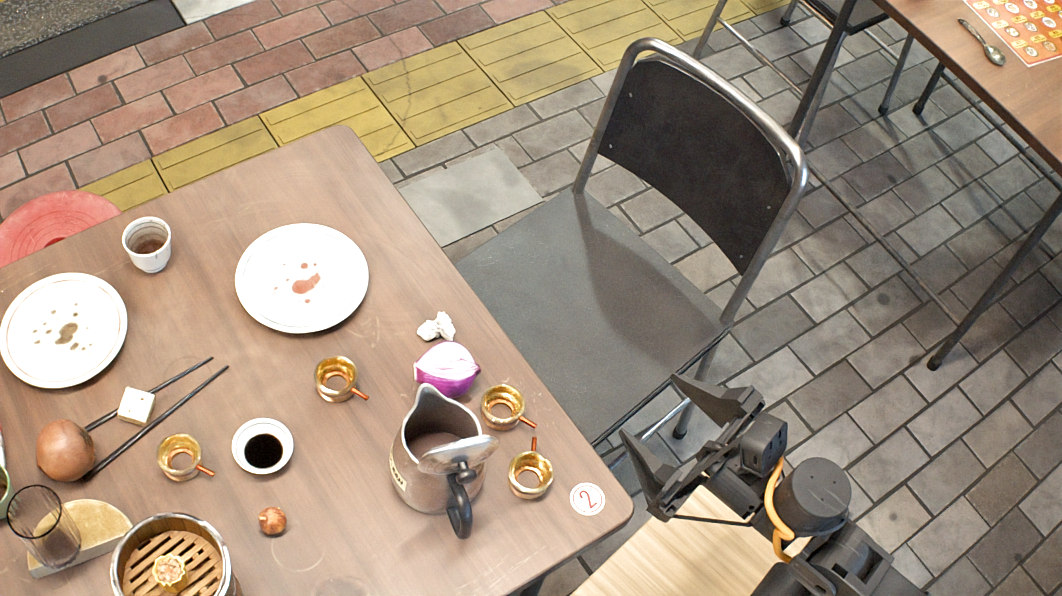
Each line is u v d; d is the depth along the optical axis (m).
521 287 1.768
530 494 1.234
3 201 2.299
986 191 2.751
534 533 1.221
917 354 2.390
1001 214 2.708
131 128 2.475
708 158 1.681
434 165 2.529
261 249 1.384
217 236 1.406
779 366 2.318
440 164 2.534
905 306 2.470
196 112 2.531
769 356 2.334
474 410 1.306
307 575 1.153
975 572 2.074
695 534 1.250
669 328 1.759
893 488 2.175
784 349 2.347
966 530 2.131
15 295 1.307
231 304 1.347
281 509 1.194
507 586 1.178
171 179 2.398
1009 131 2.918
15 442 1.187
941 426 2.280
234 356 1.303
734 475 0.991
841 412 2.270
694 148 1.693
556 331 1.726
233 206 1.439
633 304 1.778
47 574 1.098
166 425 1.234
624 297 1.784
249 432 1.233
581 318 1.747
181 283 1.355
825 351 2.360
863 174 2.711
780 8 3.083
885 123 2.844
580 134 2.651
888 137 2.812
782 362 2.325
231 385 1.279
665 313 1.776
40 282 1.302
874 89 2.926
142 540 1.059
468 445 1.067
